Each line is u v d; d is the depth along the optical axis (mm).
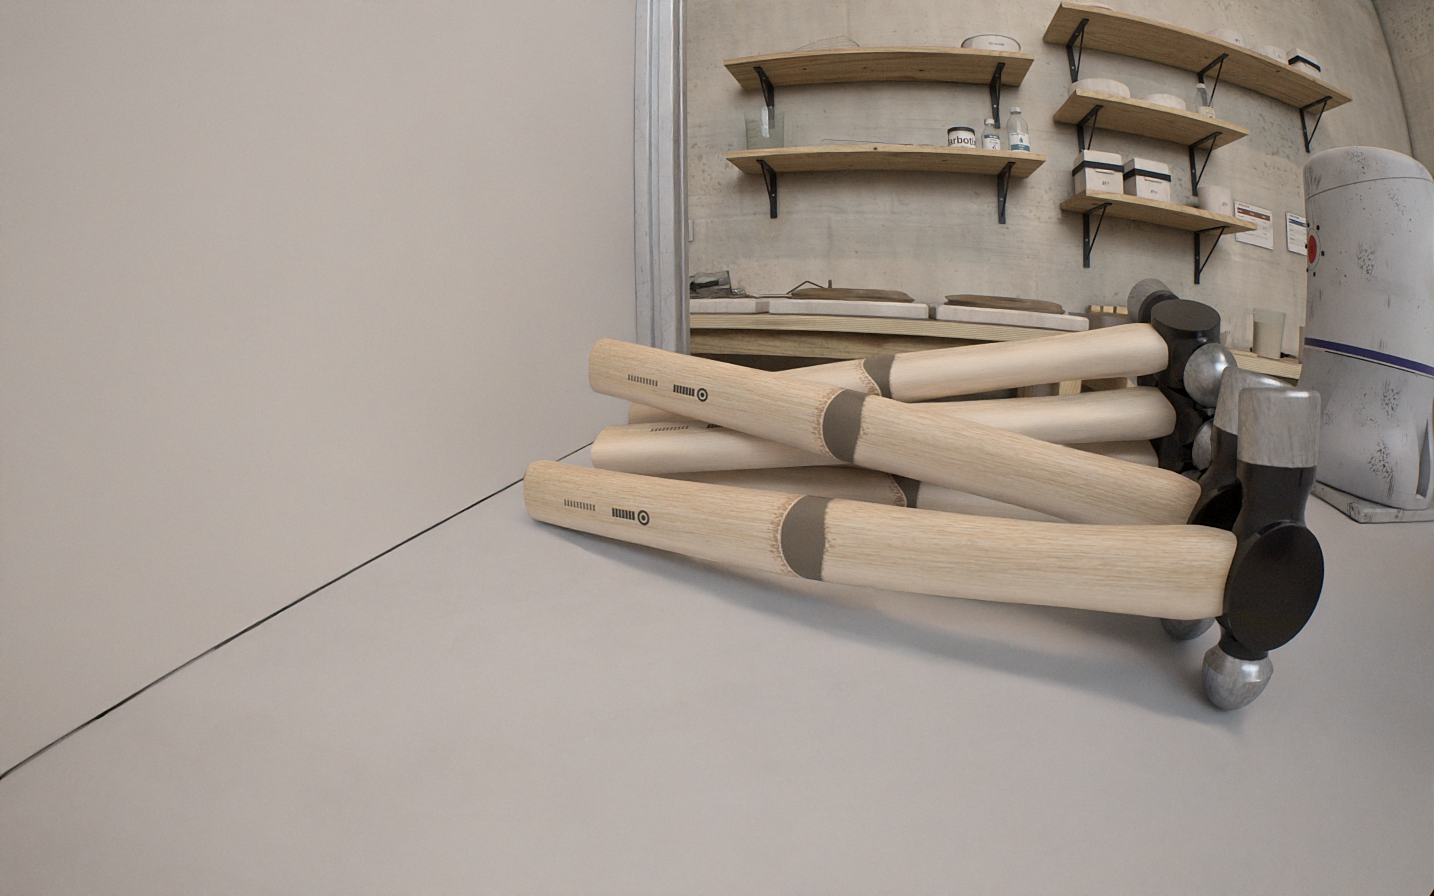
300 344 171
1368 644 73
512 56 264
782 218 1718
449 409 264
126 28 56
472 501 286
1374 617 82
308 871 62
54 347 67
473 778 104
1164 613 104
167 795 60
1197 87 935
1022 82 1289
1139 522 135
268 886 53
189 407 123
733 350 1362
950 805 94
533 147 304
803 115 1595
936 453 182
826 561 167
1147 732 96
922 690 137
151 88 78
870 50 1253
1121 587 112
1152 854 59
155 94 81
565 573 215
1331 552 141
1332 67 600
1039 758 101
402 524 233
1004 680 135
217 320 132
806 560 171
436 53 208
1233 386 109
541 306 338
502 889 74
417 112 208
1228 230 1014
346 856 71
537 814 96
